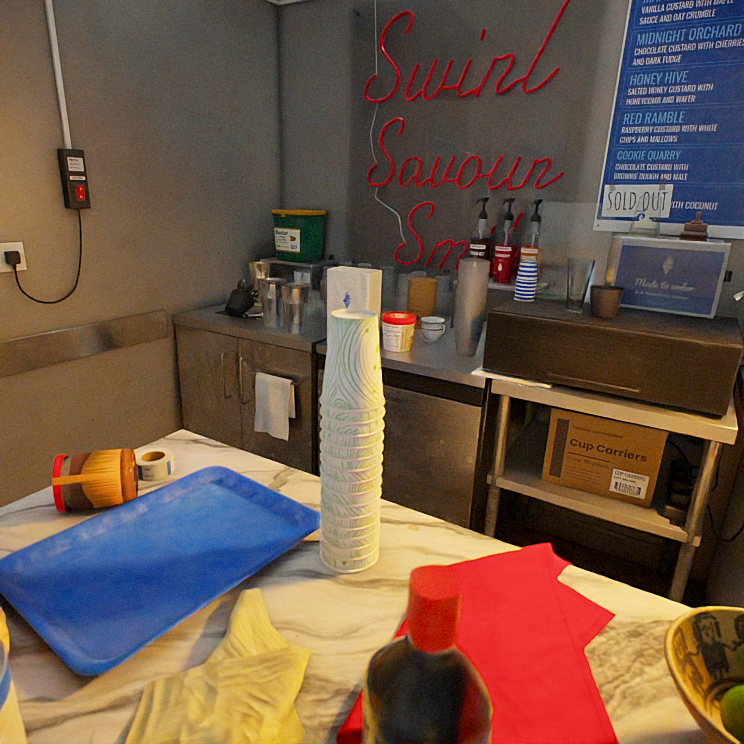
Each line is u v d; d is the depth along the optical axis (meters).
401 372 1.678
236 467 0.945
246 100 2.296
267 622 0.598
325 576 0.684
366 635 0.595
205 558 0.706
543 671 0.554
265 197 2.507
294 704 0.513
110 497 0.785
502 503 2.041
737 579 1.502
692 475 1.547
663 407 1.354
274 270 2.580
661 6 1.661
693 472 1.681
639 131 1.775
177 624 0.577
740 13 1.571
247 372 2.029
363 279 1.702
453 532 0.782
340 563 0.691
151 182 1.981
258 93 2.347
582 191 1.915
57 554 0.703
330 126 2.368
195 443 1.028
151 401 2.169
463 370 1.590
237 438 2.157
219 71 2.147
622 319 1.451
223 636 0.588
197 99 2.084
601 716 0.509
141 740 0.459
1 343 1.633
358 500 0.661
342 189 2.418
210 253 2.286
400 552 0.735
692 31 1.638
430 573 0.362
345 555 0.685
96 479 0.773
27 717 0.492
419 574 0.361
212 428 2.223
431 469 1.711
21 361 1.694
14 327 1.668
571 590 0.671
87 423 1.944
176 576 0.672
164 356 2.182
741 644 0.522
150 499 0.814
